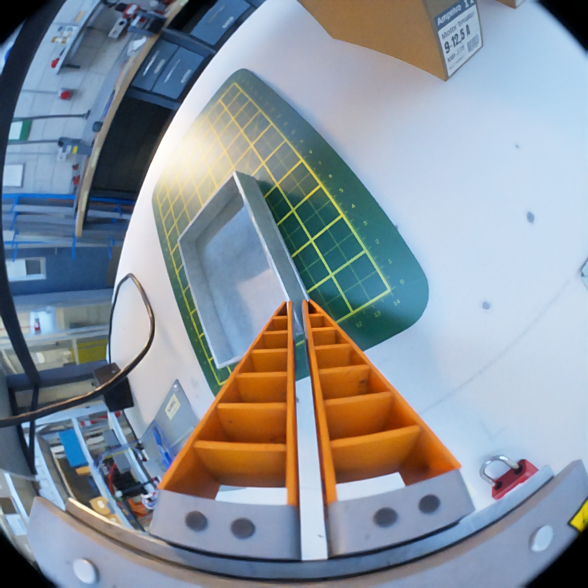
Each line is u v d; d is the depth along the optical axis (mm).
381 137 121
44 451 925
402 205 120
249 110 179
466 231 101
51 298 2056
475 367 100
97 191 1613
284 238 164
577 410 52
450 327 109
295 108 154
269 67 166
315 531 167
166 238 267
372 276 131
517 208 81
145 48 651
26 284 1698
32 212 1241
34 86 495
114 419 1468
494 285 93
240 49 190
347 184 135
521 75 53
